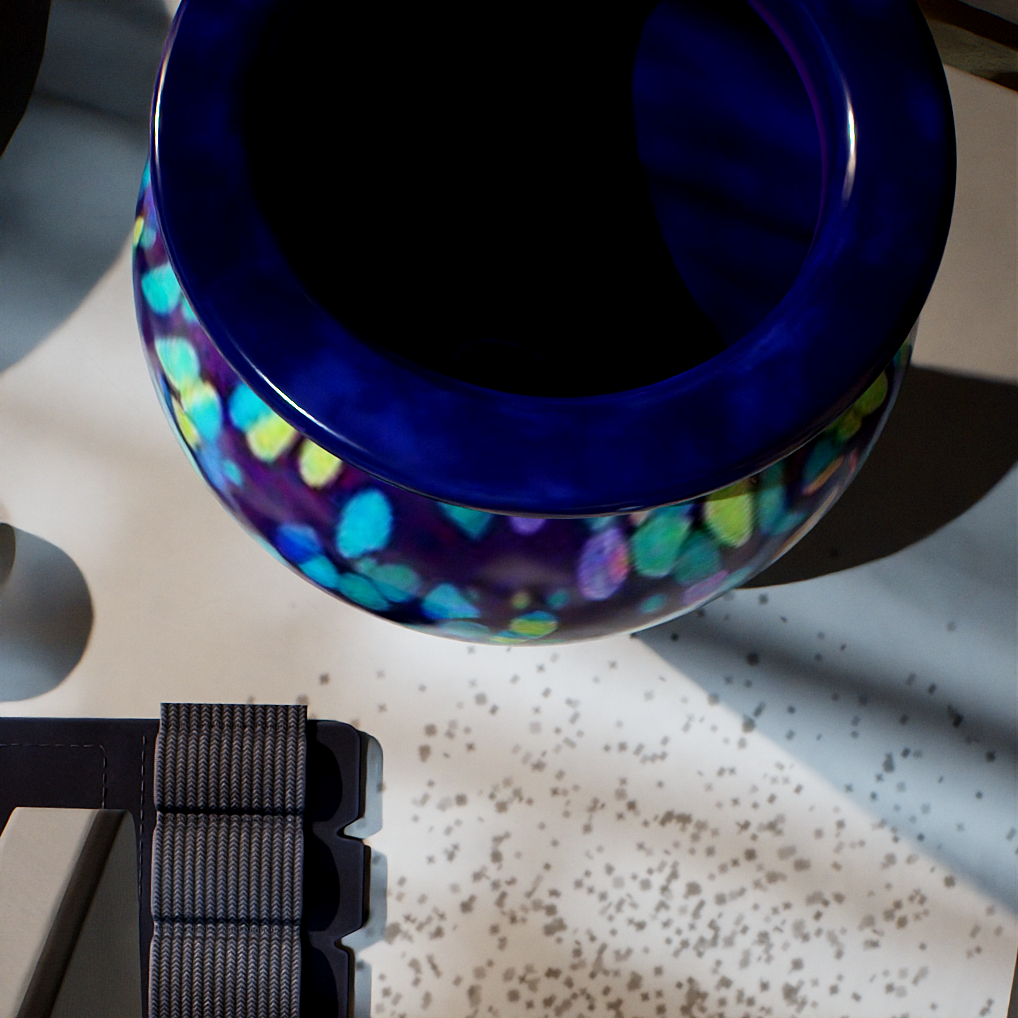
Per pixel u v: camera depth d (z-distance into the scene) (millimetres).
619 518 347
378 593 372
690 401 316
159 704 508
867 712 521
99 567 506
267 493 359
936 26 602
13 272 502
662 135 441
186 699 509
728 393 316
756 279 448
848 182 318
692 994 520
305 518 358
